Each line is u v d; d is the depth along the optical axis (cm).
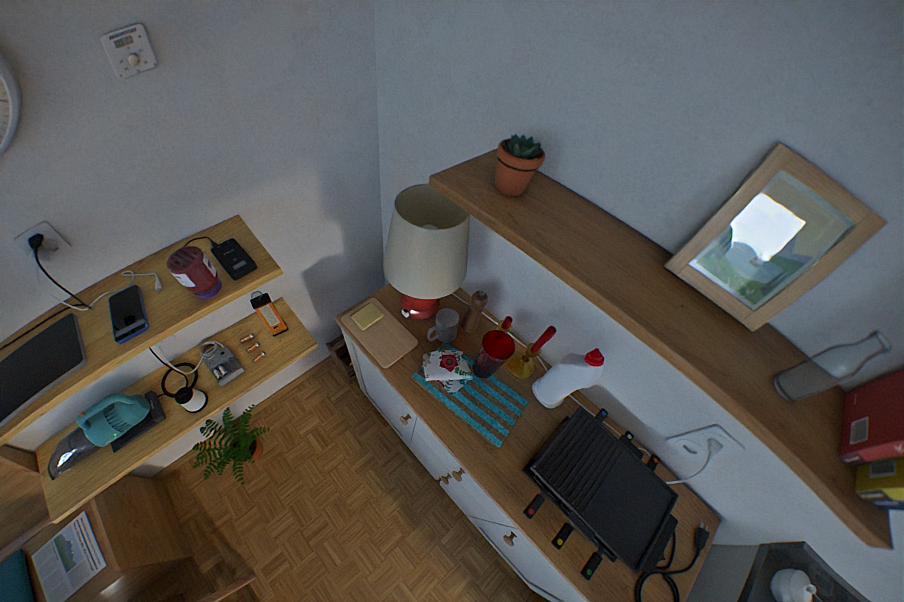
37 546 75.6
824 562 46.8
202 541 121.2
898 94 19.7
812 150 27.7
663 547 58.2
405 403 86.4
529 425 78.9
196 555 117.8
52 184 45.5
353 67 72.6
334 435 153.4
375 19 66.9
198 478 135.6
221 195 72.7
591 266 44.6
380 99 82.8
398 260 69.7
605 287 42.4
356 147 90.9
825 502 27.9
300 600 113.6
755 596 51.7
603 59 40.5
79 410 79.8
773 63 26.1
